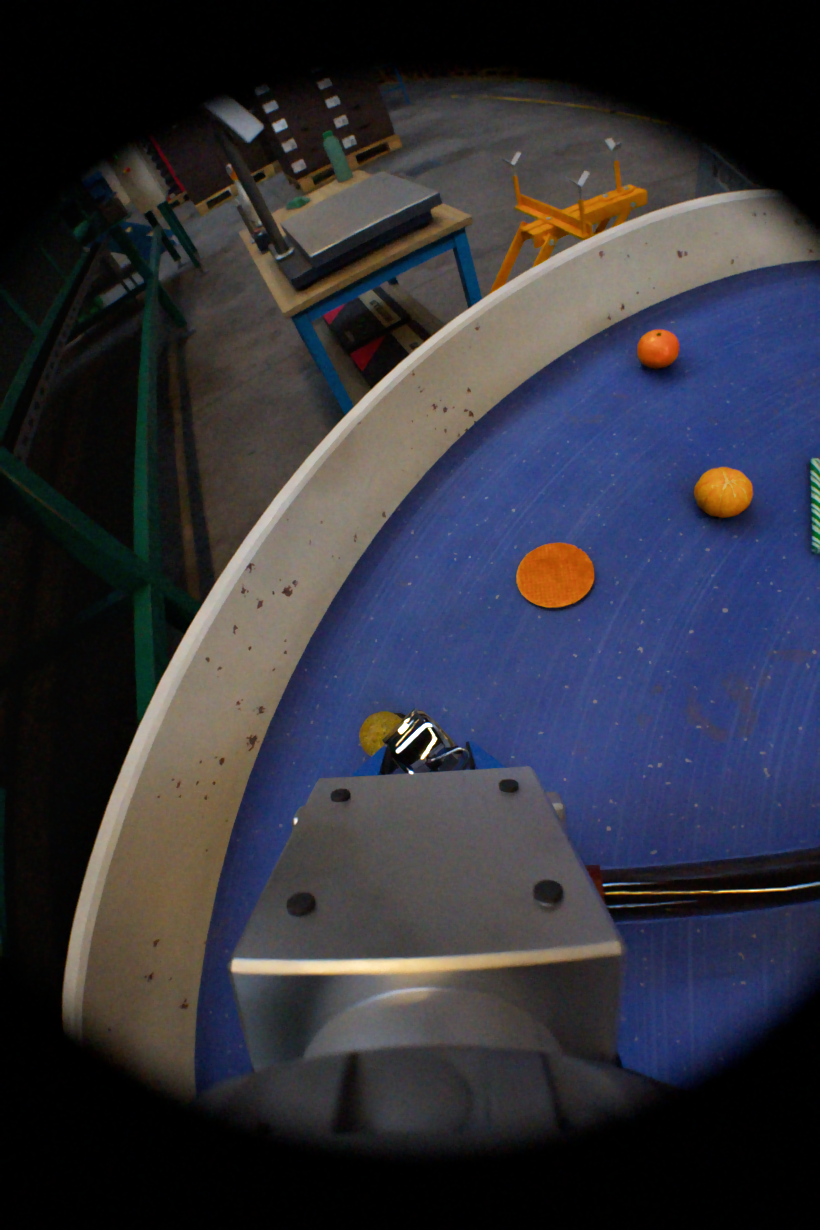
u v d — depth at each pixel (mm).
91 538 1114
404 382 616
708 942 332
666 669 446
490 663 505
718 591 466
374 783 155
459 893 99
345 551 625
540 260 1654
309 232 1329
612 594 501
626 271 679
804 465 500
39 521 1021
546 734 452
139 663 1136
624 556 518
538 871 104
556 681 474
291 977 80
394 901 97
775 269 680
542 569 537
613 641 476
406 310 2099
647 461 570
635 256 668
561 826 122
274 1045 82
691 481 537
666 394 614
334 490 596
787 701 397
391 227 1224
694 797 387
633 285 694
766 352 598
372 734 464
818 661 403
